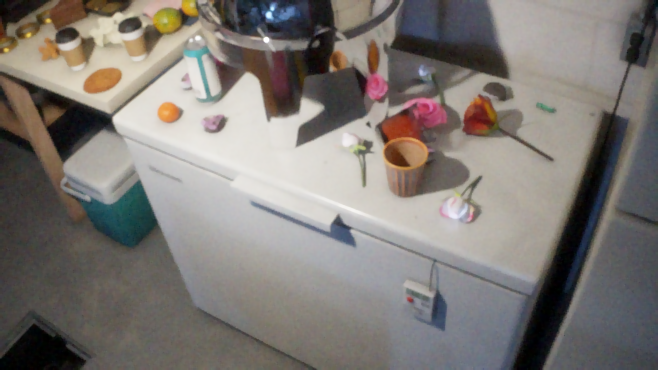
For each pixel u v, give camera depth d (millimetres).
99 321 1966
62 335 1930
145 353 1873
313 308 1493
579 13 1301
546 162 1192
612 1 1239
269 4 1059
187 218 1526
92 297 2040
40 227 2294
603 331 957
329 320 1493
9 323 1968
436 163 1207
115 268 2130
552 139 1240
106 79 1434
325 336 1570
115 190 2001
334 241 1235
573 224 1734
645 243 790
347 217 1148
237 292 1676
